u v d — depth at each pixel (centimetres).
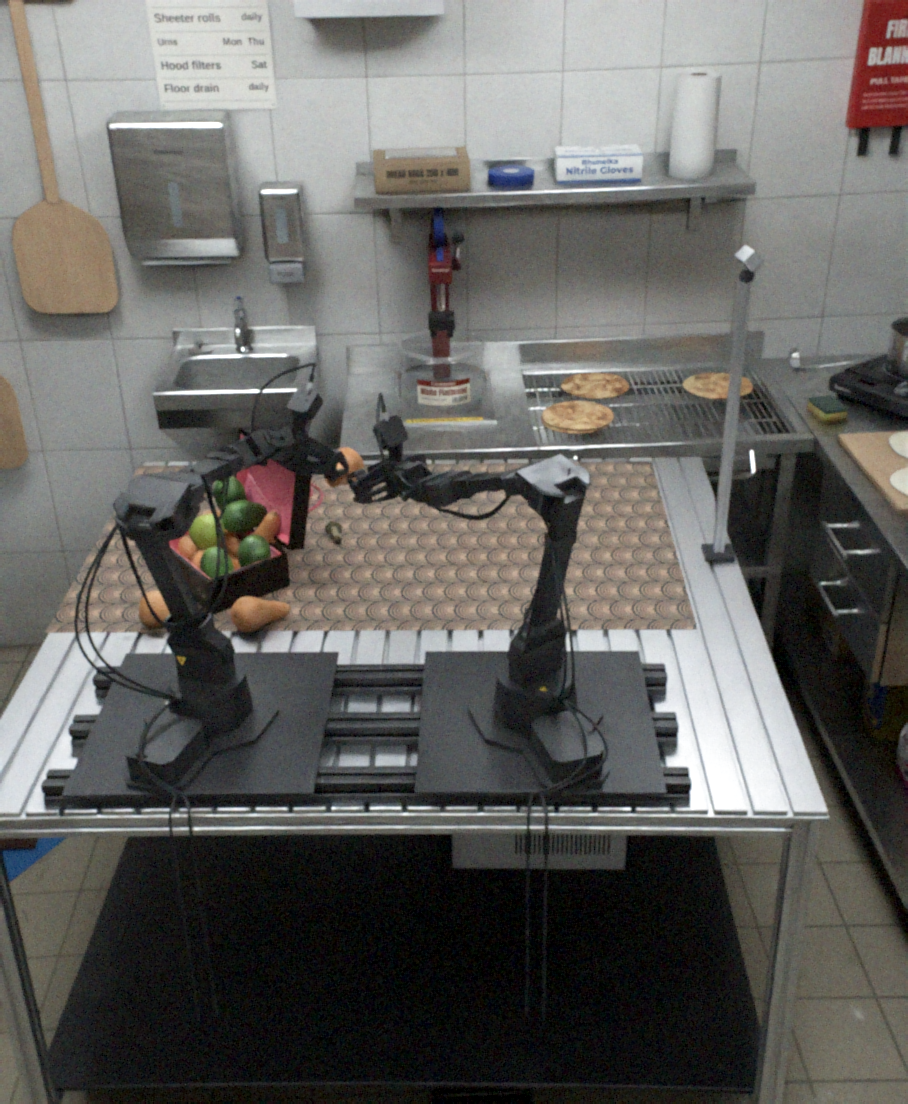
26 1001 218.3
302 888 273.9
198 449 345.0
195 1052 238.7
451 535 270.2
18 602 395.0
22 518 380.9
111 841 322.9
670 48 322.3
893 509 280.3
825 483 310.6
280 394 325.3
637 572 254.8
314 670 218.8
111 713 209.5
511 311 353.8
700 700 216.9
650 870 276.5
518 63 322.7
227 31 316.8
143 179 320.9
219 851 284.5
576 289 351.3
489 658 220.9
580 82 325.3
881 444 305.5
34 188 334.4
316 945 259.9
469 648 232.2
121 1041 241.4
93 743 202.7
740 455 329.3
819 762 344.1
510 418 329.5
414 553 263.6
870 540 281.0
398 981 251.4
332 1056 236.9
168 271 345.6
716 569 255.4
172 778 190.9
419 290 350.1
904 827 293.8
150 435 368.9
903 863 283.8
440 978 251.8
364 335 355.9
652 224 343.3
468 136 330.7
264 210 328.9
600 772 190.9
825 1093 256.3
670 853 280.9
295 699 211.5
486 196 314.3
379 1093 257.3
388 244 343.6
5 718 217.0
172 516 177.6
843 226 345.6
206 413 327.5
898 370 331.7
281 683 215.7
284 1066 235.4
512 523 274.4
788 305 355.7
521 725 200.2
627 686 212.8
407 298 351.1
